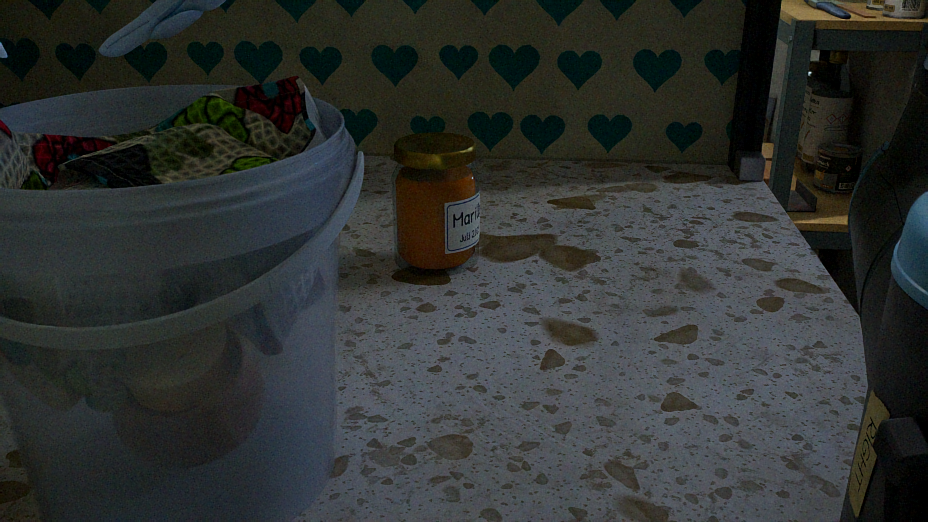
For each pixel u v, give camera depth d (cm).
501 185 95.1
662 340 63.1
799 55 148.5
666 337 63.5
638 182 96.1
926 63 32.6
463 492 47.4
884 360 24.3
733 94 98.7
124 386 38.6
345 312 67.2
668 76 98.6
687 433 52.4
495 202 90.1
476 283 72.0
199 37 101.7
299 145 47.0
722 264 75.5
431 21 98.6
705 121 100.2
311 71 102.1
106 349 37.6
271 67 102.3
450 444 51.4
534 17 97.4
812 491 47.4
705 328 64.7
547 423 53.4
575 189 93.9
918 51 146.5
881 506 24.5
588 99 100.4
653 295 69.9
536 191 93.3
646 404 55.4
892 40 146.5
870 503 25.0
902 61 163.6
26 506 46.3
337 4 98.8
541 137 102.6
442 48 99.7
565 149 103.0
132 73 104.1
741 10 95.1
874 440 23.2
